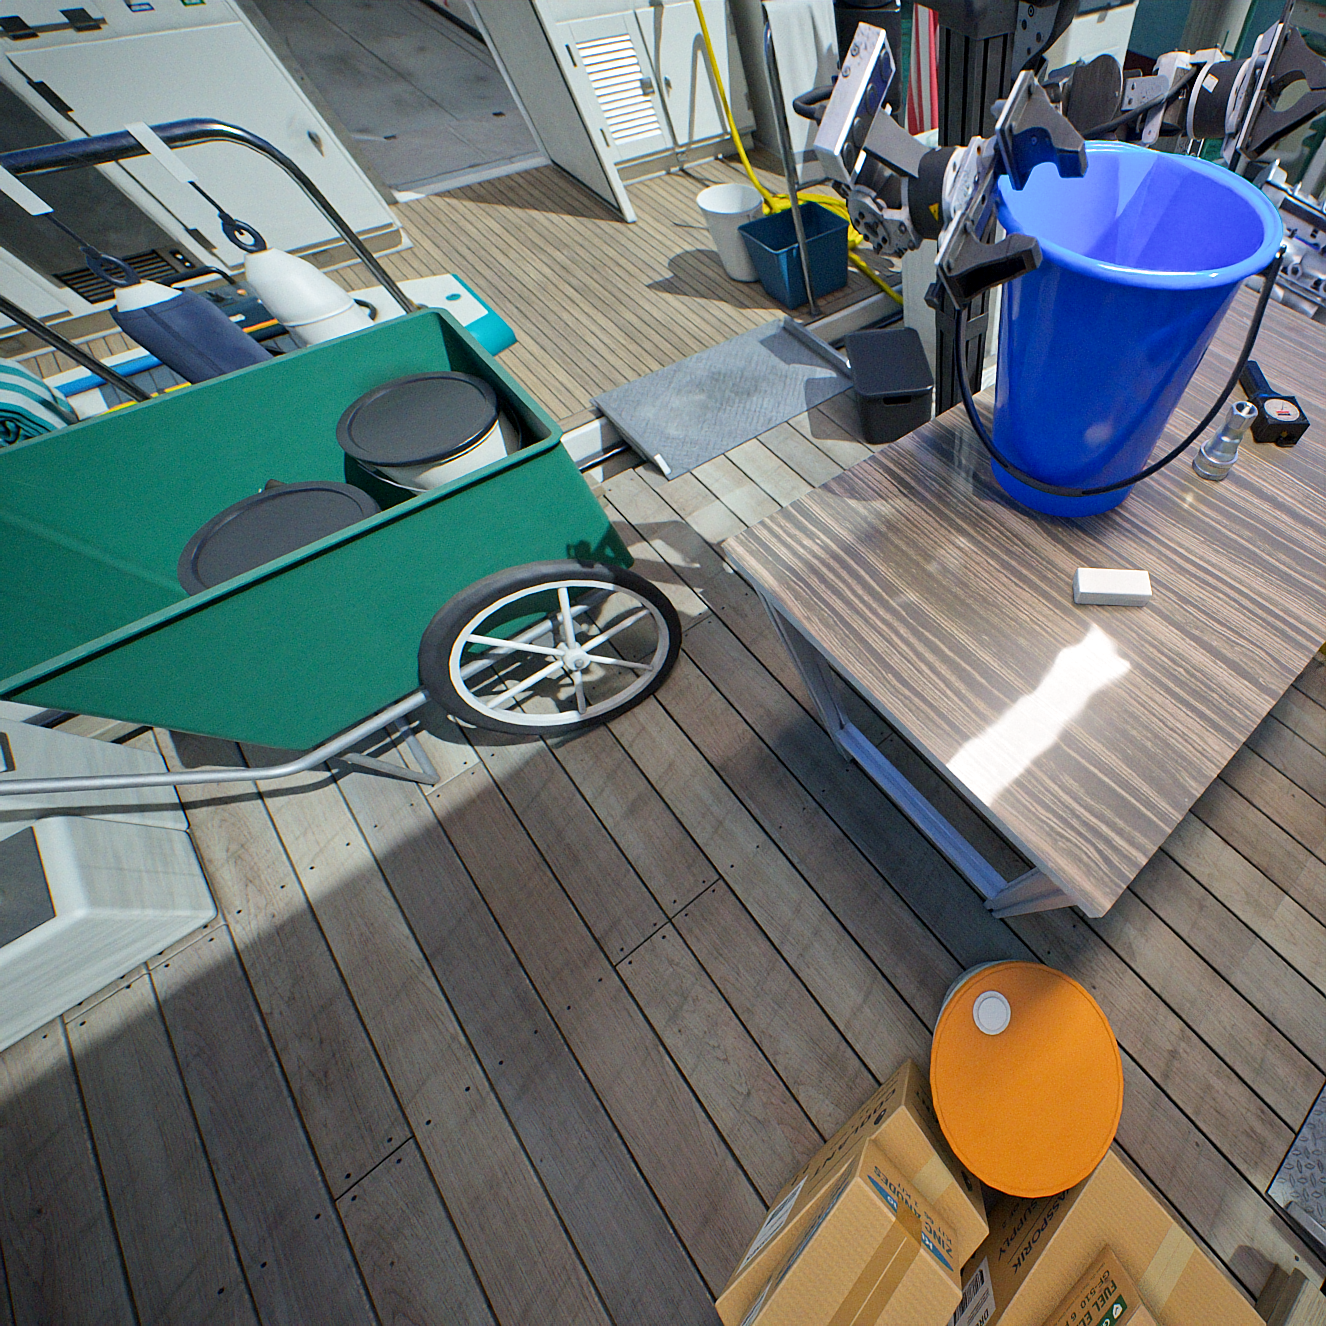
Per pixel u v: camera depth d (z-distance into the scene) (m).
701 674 1.371
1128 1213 0.740
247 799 1.175
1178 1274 0.714
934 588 0.577
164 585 0.957
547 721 1.154
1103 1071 0.715
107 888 0.941
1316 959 1.133
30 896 0.890
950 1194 0.694
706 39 2.185
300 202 1.913
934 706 0.512
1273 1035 1.065
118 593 0.870
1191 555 0.618
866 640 0.542
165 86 1.613
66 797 0.991
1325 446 0.720
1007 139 0.375
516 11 1.929
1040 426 0.535
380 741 1.248
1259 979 1.110
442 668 0.906
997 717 0.510
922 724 0.503
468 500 0.822
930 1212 0.665
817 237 1.982
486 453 0.976
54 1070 0.946
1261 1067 1.039
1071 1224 0.732
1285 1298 0.851
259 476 0.960
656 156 2.514
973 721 0.507
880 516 0.621
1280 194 1.448
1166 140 2.711
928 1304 0.555
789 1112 0.972
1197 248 0.512
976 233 0.423
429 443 0.928
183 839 1.109
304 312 1.138
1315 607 0.591
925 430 0.694
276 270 1.095
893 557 0.594
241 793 1.180
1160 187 0.505
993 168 0.393
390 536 0.783
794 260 1.989
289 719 0.867
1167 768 0.495
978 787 0.477
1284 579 0.608
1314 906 1.183
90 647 0.640
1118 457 0.555
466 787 1.210
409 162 2.545
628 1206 0.902
